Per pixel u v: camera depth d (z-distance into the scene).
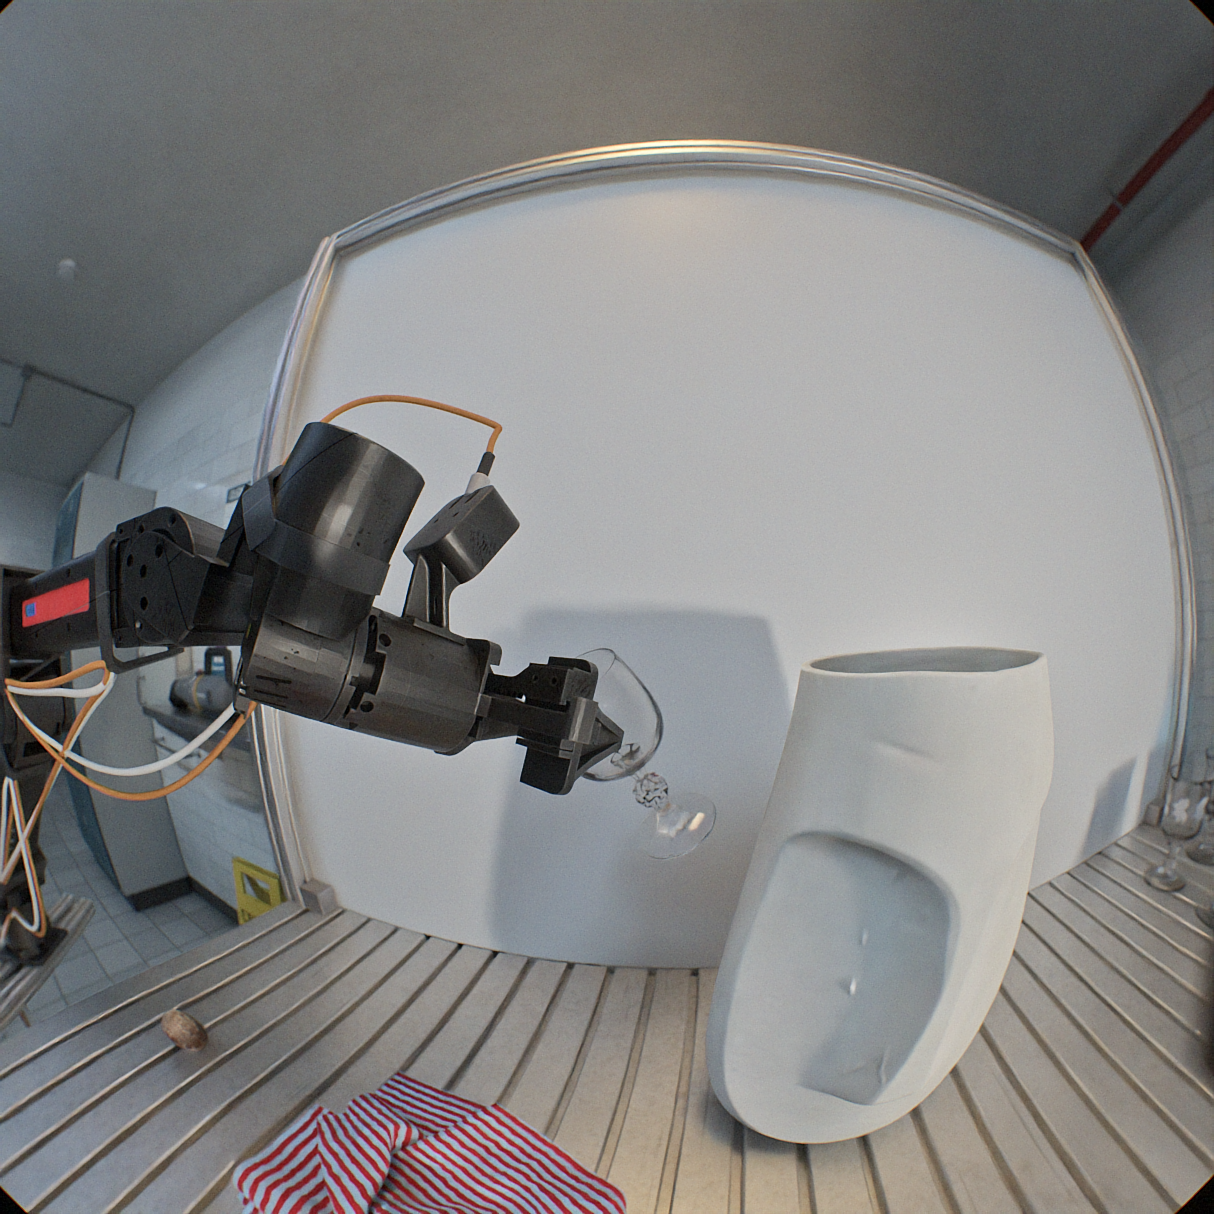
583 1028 0.313
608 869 0.433
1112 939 0.133
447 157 0.858
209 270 0.942
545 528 0.466
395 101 0.567
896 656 0.269
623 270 0.470
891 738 0.157
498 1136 0.148
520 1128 0.162
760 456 0.431
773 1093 0.137
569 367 0.473
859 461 0.412
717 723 0.424
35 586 0.118
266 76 0.280
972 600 0.381
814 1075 0.130
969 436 0.387
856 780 0.164
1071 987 0.123
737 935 0.203
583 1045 0.296
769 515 0.427
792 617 0.417
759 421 0.433
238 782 1.121
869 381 0.412
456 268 0.515
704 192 0.459
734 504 0.433
